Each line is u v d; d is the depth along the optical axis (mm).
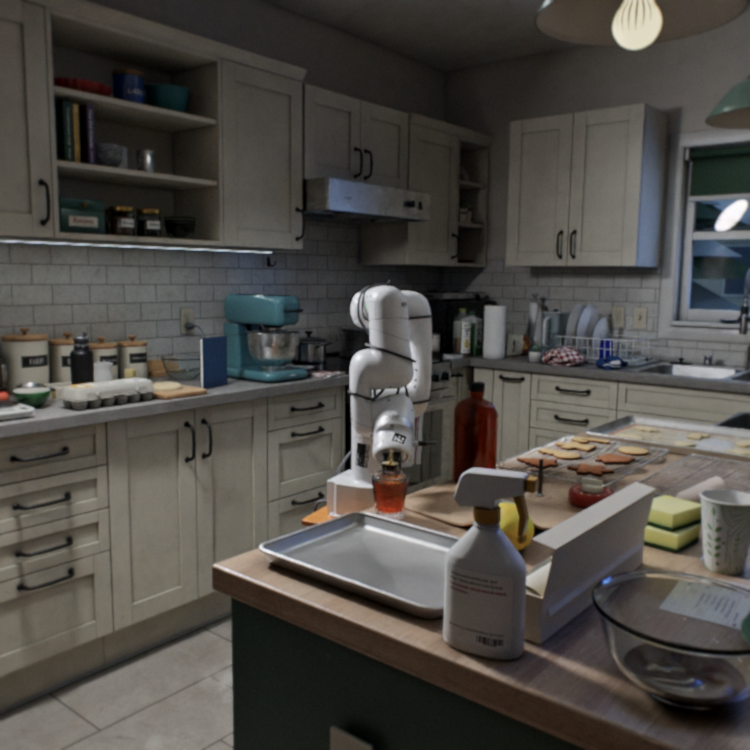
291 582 1042
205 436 2711
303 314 3879
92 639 2432
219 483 2792
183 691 2416
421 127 3952
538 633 871
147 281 3149
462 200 4619
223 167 2982
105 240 2654
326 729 996
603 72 4017
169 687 2438
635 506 1042
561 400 3702
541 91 4252
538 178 3955
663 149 3809
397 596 942
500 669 817
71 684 2449
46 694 2391
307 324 3909
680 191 3823
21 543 2228
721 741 694
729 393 3202
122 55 2848
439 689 867
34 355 2624
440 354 3984
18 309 2743
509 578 820
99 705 2332
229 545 2858
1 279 2686
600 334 3898
